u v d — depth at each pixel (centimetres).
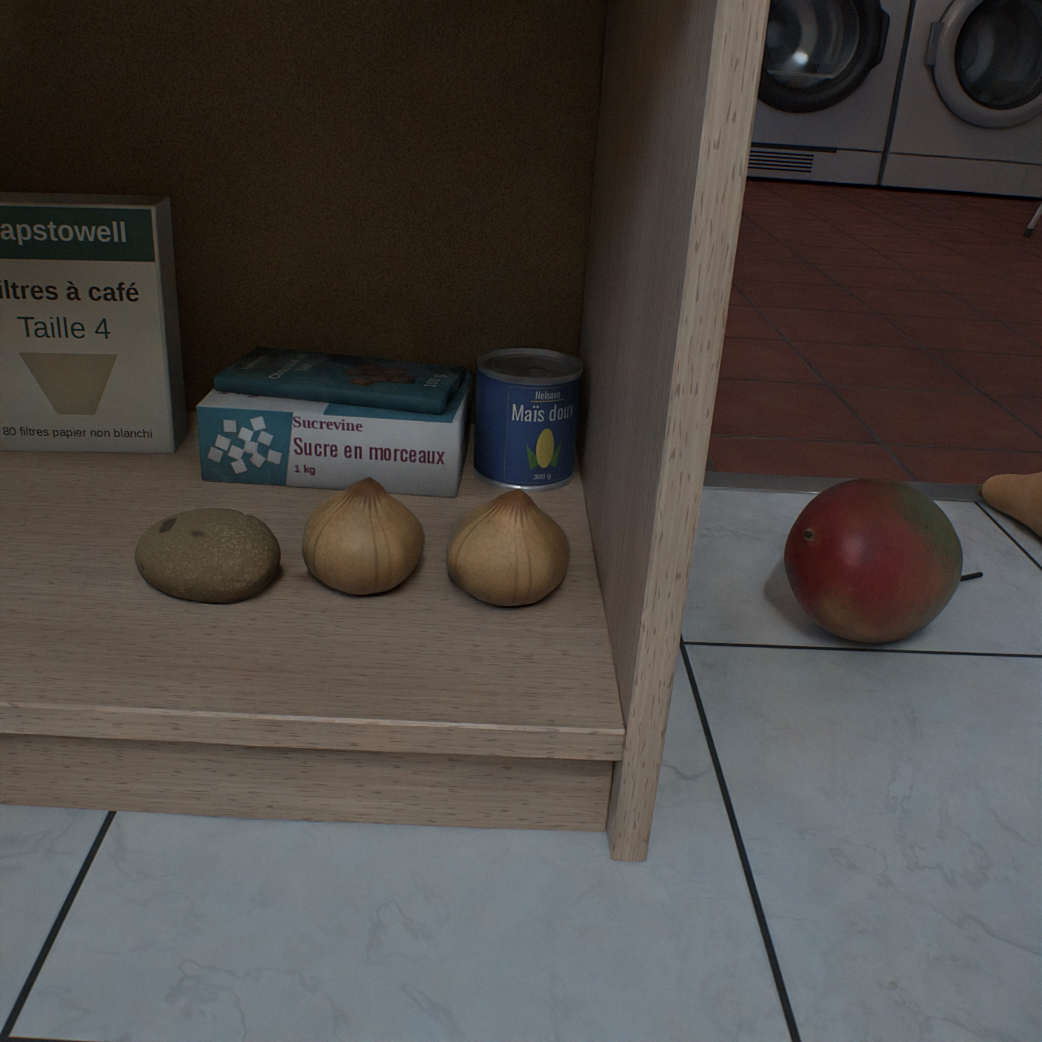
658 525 42.0
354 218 75.1
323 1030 40.5
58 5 68.7
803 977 44.1
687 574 43.0
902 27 298.8
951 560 66.5
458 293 77.5
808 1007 42.6
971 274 197.8
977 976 44.4
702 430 40.2
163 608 54.0
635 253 50.9
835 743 59.5
